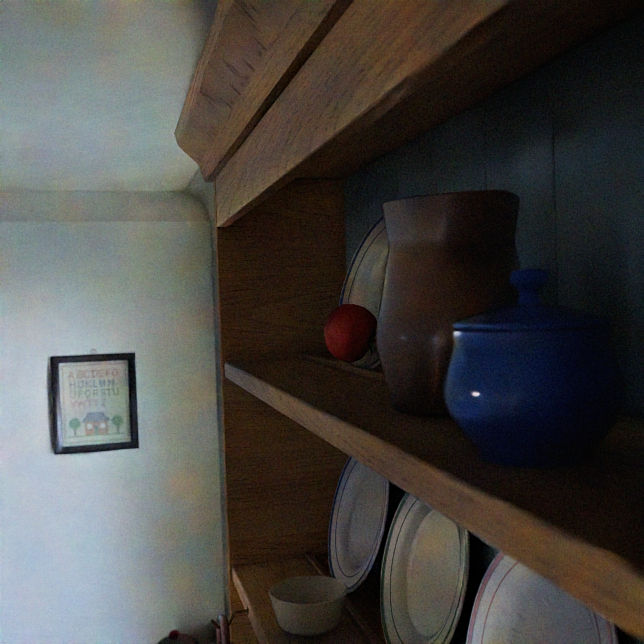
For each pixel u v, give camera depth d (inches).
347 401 24.90
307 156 22.97
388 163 37.43
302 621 33.27
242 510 43.72
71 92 59.18
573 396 13.78
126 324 114.62
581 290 22.38
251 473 43.82
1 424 110.42
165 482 116.47
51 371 111.27
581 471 14.13
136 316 114.97
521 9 11.59
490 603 26.15
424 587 32.10
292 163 24.78
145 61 52.28
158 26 45.80
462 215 20.31
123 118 67.91
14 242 110.45
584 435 14.14
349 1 18.28
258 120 29.95
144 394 115.46
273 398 29.94
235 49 26.43
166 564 116.72
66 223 112.22
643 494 12.40
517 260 21.44
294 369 37.20
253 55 25.77
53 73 54.26
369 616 36.03
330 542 42.47
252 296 43.66
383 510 36.75
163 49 49.95
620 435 17.51
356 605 37.37
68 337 112.56
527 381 13.89
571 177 22.64
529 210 24.99
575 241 22.57
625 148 20.22
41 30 45.81
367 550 38.86
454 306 20.22
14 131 71.45
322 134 21.18
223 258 43.21
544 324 13.95
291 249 44.19
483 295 20.30
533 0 11.25
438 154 31.71
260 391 32.62
